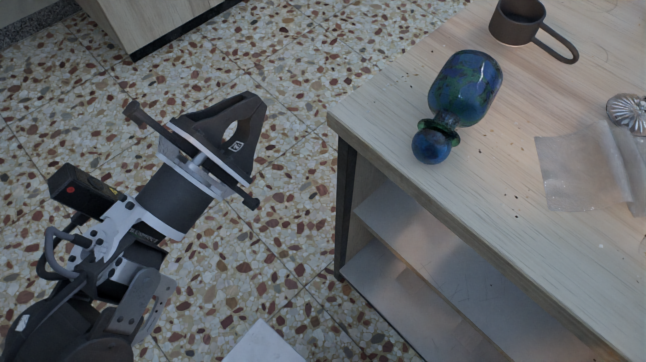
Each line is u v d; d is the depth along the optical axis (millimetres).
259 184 1552
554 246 482
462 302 820
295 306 1325
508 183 525
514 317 805
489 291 831
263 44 1928
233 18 2021
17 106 1756
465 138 560
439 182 526
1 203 1524
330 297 1339
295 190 1538
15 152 1637
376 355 1250
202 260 1406
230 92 1782
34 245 1440
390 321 1171
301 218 1480
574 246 482
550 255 477
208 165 379
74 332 323
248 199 438
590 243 483
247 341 833
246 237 1446
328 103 1745
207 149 356
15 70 1862
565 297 452
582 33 660
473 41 654
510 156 545
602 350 443
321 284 1360
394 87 607
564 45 601
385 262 1258
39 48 1931
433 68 626
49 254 309
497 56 637
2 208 1513
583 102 589
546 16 681
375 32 1960
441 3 2060
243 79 1819
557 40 606
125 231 341
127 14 1639
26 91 1798
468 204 510
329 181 1555
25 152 1637
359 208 927
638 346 427
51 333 326
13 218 1493
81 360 309
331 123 601
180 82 1814
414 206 928
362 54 1888
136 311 338
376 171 859
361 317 1306
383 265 1254
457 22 676
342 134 596
